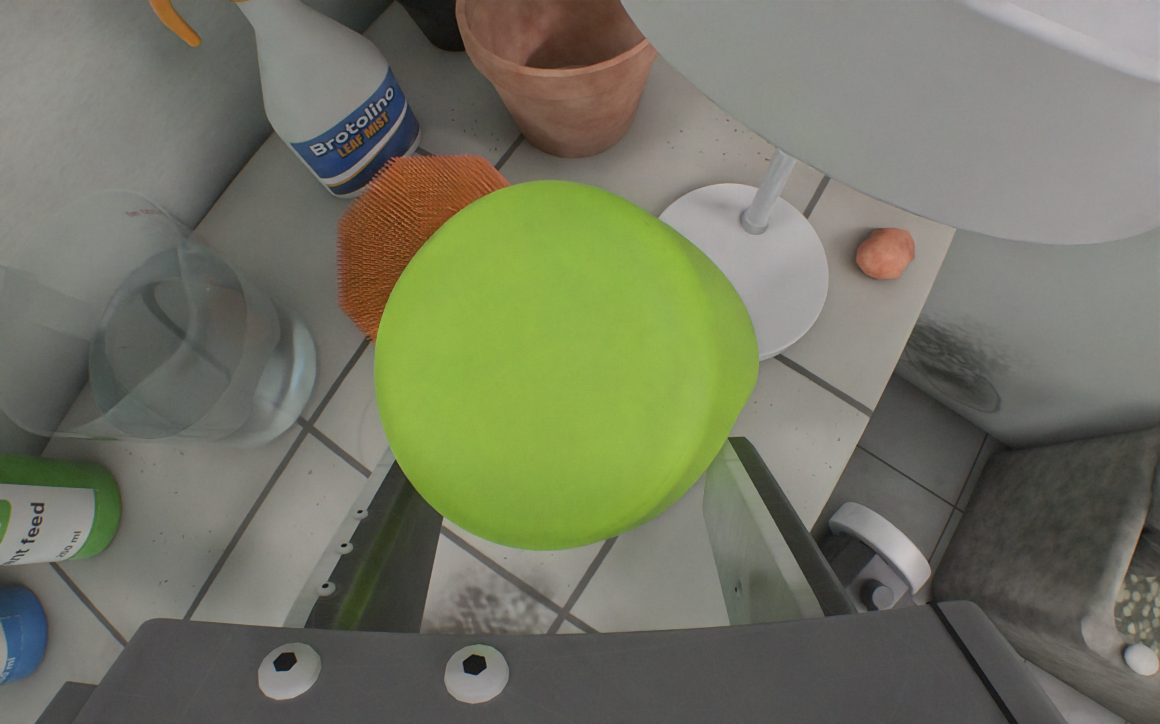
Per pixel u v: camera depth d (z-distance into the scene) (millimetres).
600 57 385
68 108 268
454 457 91
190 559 325
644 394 82
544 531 86
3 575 324
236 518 331
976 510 1011
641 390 83
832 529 1012
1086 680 806
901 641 51
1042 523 806
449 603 317
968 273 737
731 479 102
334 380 351
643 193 375
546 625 312
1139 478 664
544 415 87
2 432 322
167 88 318
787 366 345
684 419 81
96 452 344
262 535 328
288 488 335
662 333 82
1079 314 657
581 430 86
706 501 122
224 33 331
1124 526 649
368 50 301
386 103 330
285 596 319
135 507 334
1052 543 759
